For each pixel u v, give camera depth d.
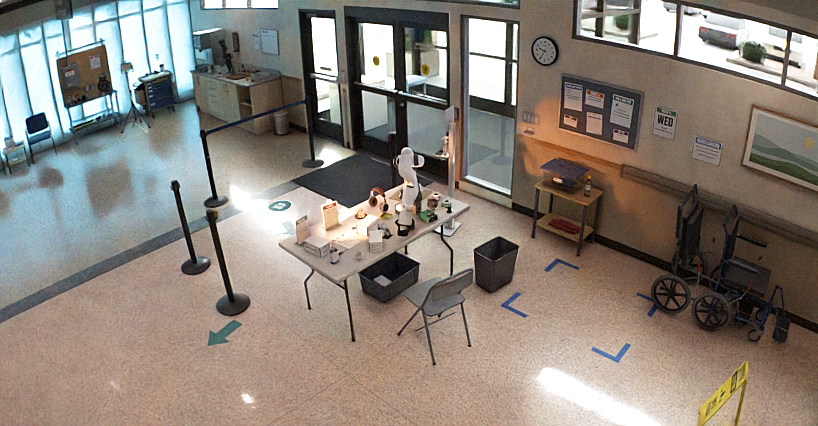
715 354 3.677
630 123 4.554
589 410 3.357
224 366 3.856
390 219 4.413
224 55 8.978
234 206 6.313
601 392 3.497
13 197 6.889
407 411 3.472
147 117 10.175
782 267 3.817
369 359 3.954
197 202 6.447
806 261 3.607
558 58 4.867
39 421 3.082
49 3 7.297
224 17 9.307
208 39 9.197
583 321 4.232
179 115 10.073
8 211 6.428
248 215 6.093
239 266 5.131
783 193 3.629
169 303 4.567
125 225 5.945
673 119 4.223
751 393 3.223
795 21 3.029
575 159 5.170
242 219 6.009
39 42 8.014
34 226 5.972
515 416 3.377
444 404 3.519
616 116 4.636
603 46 4.464
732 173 3.960
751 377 3.371
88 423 3.165
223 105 9.156
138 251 5.396
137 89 9.915
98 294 4.651
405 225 4.302
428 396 3.594
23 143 8.088
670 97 4.168
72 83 8.736
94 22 8.798
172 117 9.989
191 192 6.723
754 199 3.867
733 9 3.408
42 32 7.988
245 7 8.668
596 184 5.092
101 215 6.207
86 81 9.057
